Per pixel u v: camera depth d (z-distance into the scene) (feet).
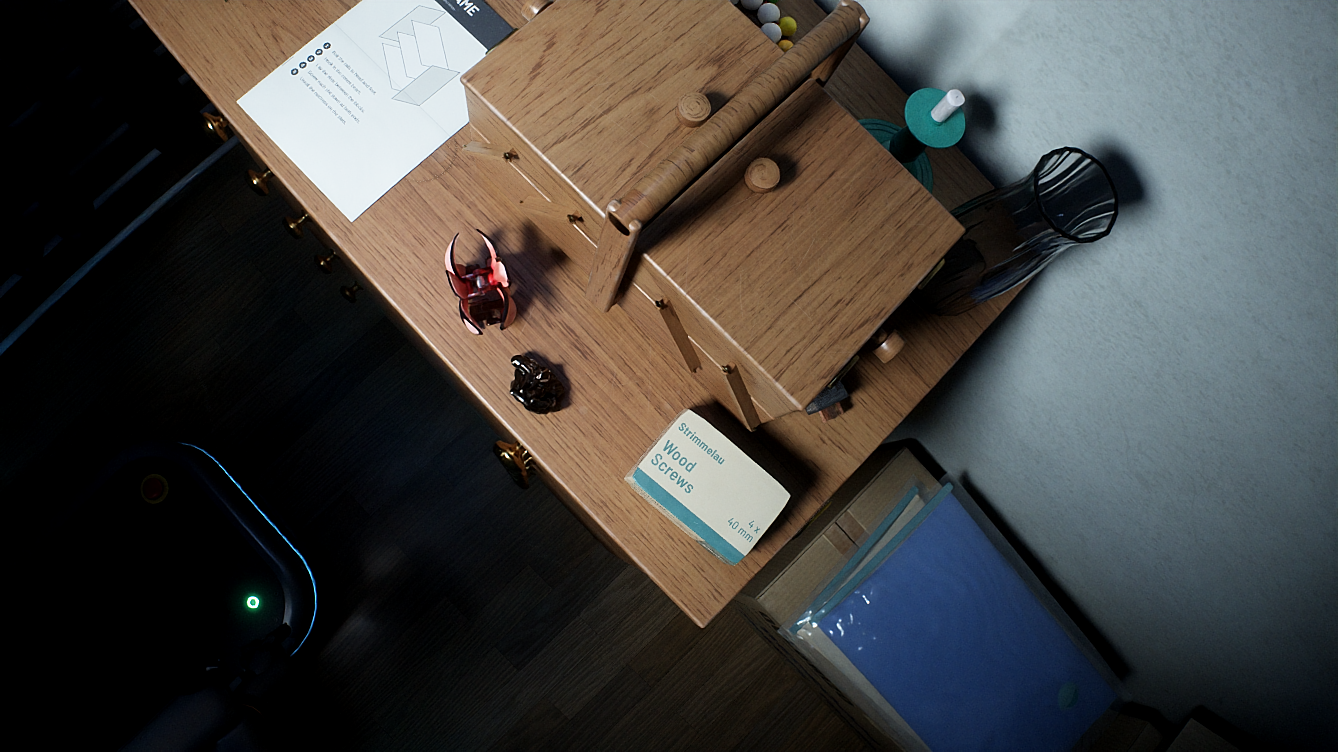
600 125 1.755
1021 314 2.983
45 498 4.618
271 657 3.398
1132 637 4.171
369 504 4.998
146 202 5.021
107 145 4.675
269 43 2.184
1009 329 3.111
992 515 4.470
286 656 3.456
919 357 2.371
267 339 5.039
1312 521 2.457
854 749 5.274
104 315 4.864
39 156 4.475
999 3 2.055
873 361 2.344
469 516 5.095
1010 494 4.114
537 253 2.225
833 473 2.272
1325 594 2.636
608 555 5.206
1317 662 2.942
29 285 4.793
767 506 2.060
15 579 3.803
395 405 5.121
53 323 4.791
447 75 2.252
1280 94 1.614
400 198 2.183
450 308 2.161
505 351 2.169
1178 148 1.945
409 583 4.965
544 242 2.233
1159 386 2.649
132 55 4.116
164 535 4.001
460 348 2.150
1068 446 3.369
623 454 2.181
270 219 5.156
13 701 2.730
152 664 3.882
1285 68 1.562
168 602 3.950
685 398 2.233
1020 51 2.122
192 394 4.900
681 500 2.025
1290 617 2.903
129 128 4.730
